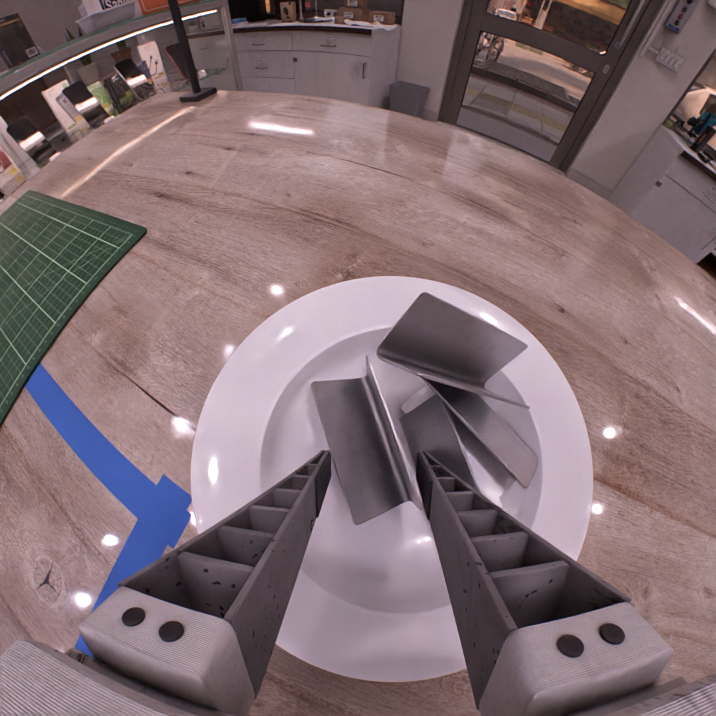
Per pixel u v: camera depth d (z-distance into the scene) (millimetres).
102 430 171
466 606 56
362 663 99
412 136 345
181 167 307
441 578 133
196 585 56
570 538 122
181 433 175
